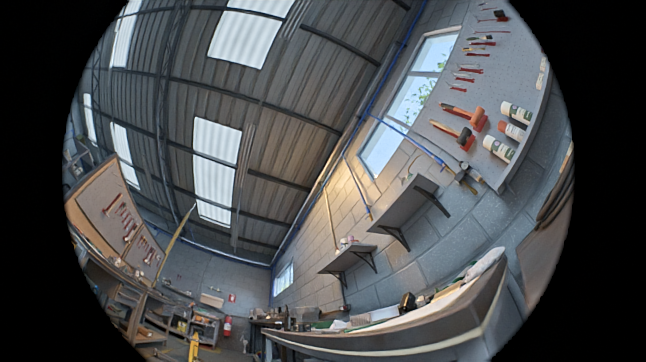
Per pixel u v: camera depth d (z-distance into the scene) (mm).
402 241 802
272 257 4710
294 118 2332
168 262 2629
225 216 3647
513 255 217
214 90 1819
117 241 632
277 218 3647
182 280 2515
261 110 2234
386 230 849
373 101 1737
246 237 4046
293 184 3005
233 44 1618
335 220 1780
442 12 695
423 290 548
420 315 127
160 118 1939
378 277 879
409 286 636
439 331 66
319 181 2467
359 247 988
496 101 397
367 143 1775
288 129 2426
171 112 1914
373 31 1594
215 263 3544
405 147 1090
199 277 2913
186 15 958
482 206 443
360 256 994
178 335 1205
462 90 618
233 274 3573
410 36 1238
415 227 791
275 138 2490
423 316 111
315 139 2565
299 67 1895
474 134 539
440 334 63
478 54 452
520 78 221
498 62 328
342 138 2085
